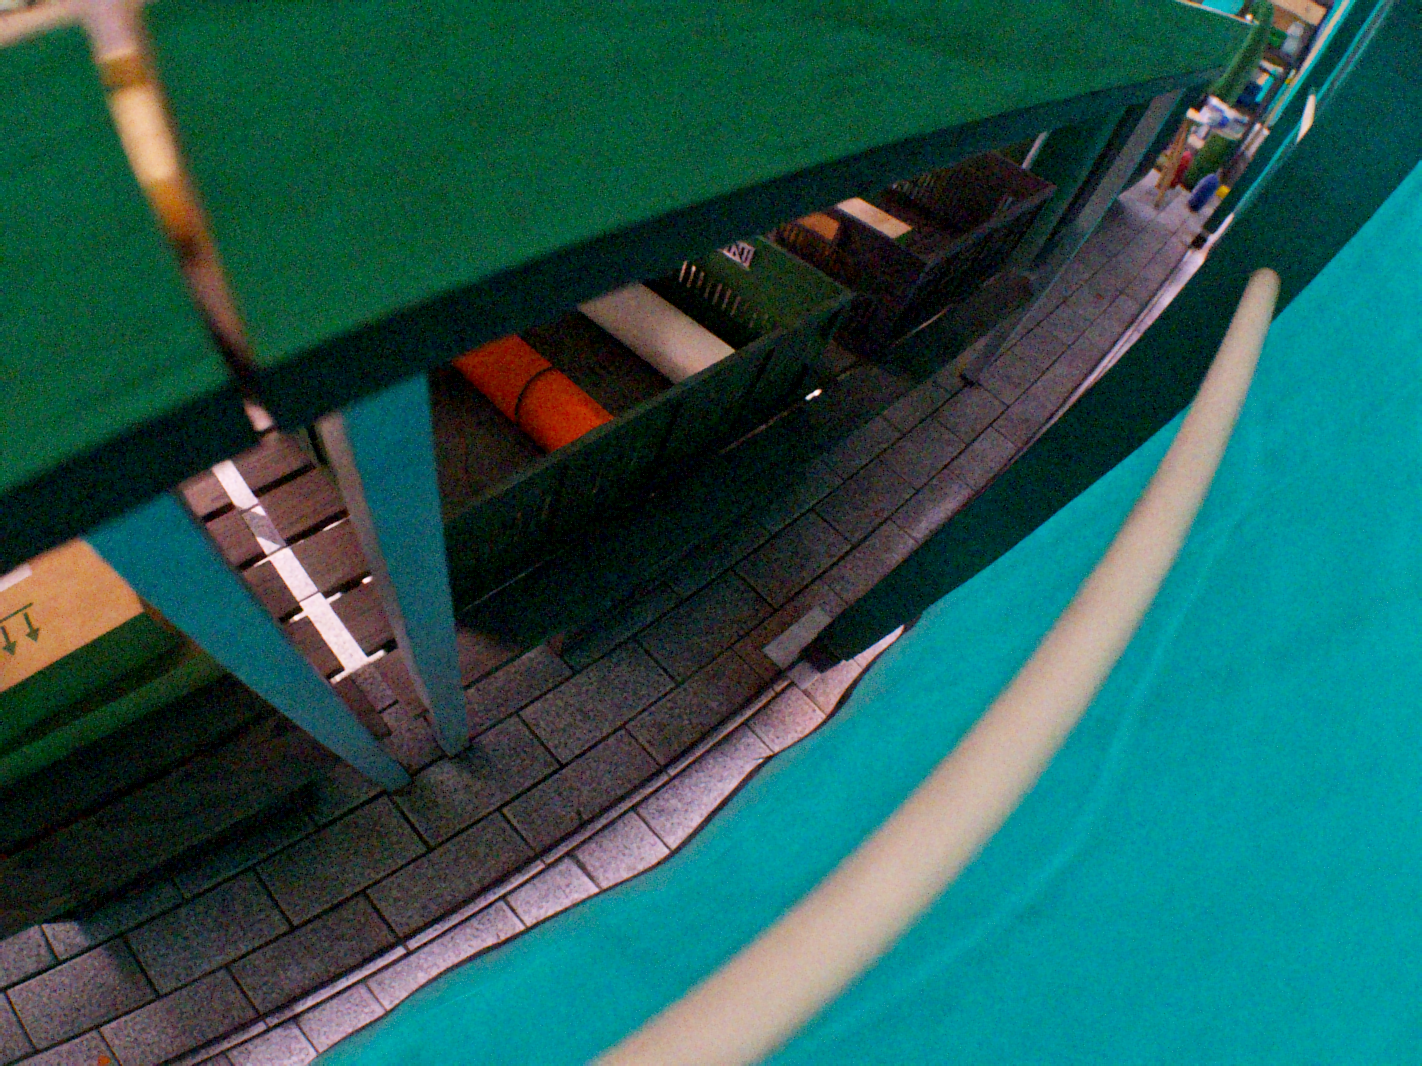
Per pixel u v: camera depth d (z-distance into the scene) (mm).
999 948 145
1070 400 1388
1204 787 137
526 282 171
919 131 230
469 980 571
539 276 172
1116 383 424
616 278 193
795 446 891
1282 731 122
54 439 120
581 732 948
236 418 148
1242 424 313
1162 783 156
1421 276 176
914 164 250
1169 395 390
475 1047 331
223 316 153
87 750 628
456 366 897
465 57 109
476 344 179
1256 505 241
